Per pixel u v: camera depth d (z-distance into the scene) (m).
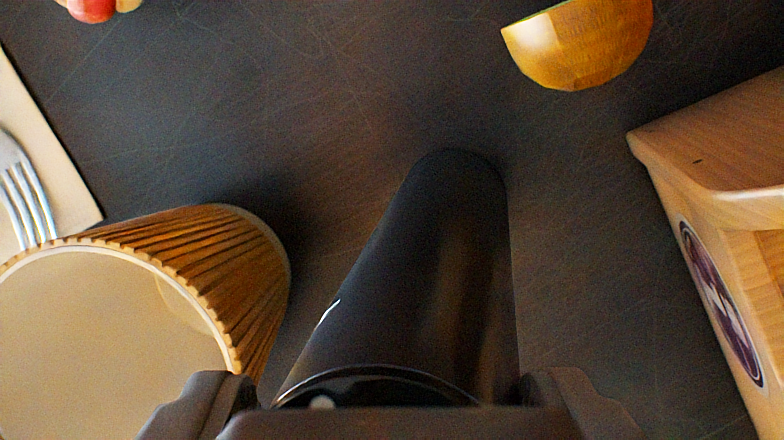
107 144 0.335
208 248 0.258
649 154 0.249
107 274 0.306
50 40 0.325
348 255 0.330
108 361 0.302
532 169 0.306
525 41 0.248
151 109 0.326
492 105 0.301
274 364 0.351
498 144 0.305
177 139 0.328
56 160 0.338
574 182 0.304
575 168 0.303
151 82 0.323
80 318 0.294
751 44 0.279
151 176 0.335
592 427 0.105
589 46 0.239
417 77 0.303
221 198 0.332
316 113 0.314
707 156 0.213
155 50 0.319
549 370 0.124
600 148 0.299
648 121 0.293
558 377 0.121
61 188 0.341
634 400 0.326
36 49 0.328
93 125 0.333
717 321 0.282
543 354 0.327
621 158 0.298
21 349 0.263
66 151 0.339
